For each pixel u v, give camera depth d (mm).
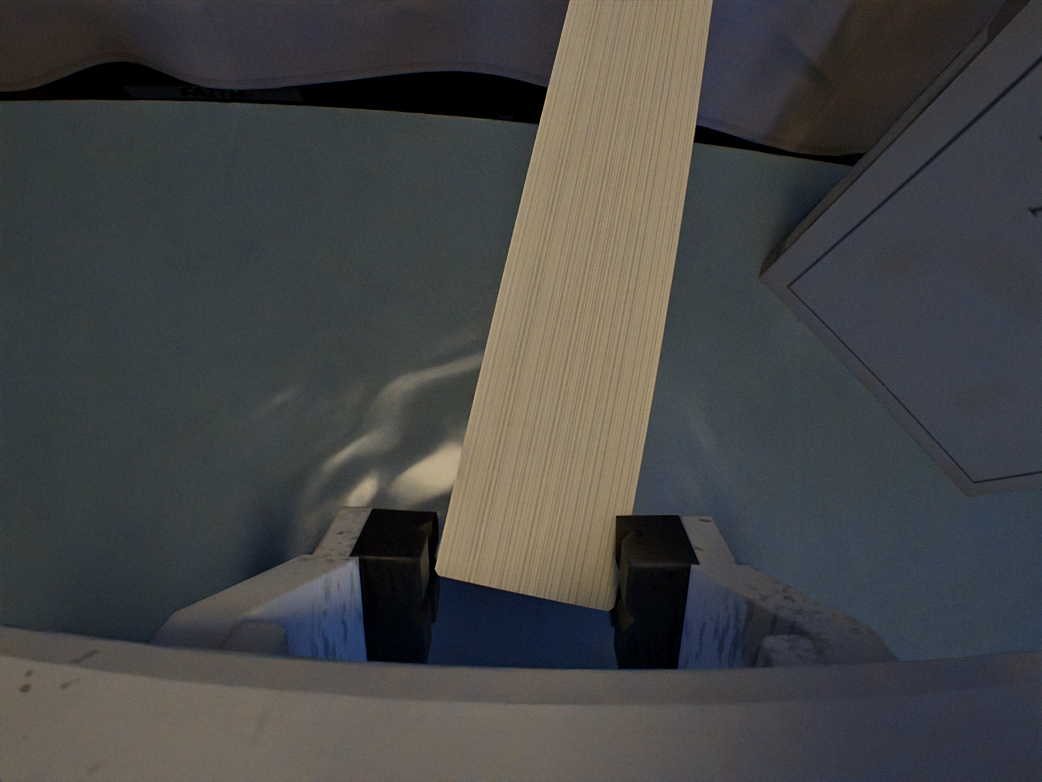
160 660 52
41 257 325
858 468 321
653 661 91
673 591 88
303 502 305
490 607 300
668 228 111
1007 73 165
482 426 103
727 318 335
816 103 316
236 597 75
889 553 313
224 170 339
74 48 333
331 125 348
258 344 320
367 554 88
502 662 295
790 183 353
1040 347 221
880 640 68
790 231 347
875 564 311
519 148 349
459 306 329
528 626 299
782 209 350
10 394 309
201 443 309
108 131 342
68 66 343
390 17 313
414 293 329
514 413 103
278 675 52
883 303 277
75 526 297
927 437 315
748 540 311
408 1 304
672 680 53
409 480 310
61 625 287
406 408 317
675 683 53
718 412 324
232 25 302
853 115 321
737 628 80
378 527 95
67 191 333
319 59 334
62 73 346
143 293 323
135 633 288
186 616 70
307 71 342
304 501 306
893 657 65
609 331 107
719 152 355
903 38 264
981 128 184
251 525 302
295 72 342
